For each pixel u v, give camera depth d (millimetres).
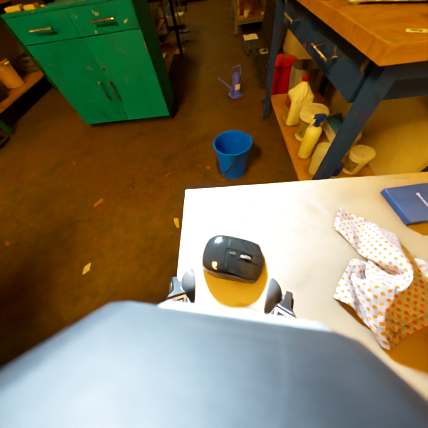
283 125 1361
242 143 1326
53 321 966
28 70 2654
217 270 279
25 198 1503
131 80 1569
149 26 1456
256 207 369
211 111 1937
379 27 411
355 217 332
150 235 1190
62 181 1571
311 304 267
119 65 1475
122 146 1759
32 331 950
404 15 436
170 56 2421
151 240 1169
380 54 382
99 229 1257
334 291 273
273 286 179
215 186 1361
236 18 3008
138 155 1658
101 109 1783
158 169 1528
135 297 989
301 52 1690
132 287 1020
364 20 446
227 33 3334
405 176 372
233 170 1294
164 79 1748
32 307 1017
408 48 362
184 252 332
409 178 369
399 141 960
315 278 286
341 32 499
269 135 1620
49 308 1004
